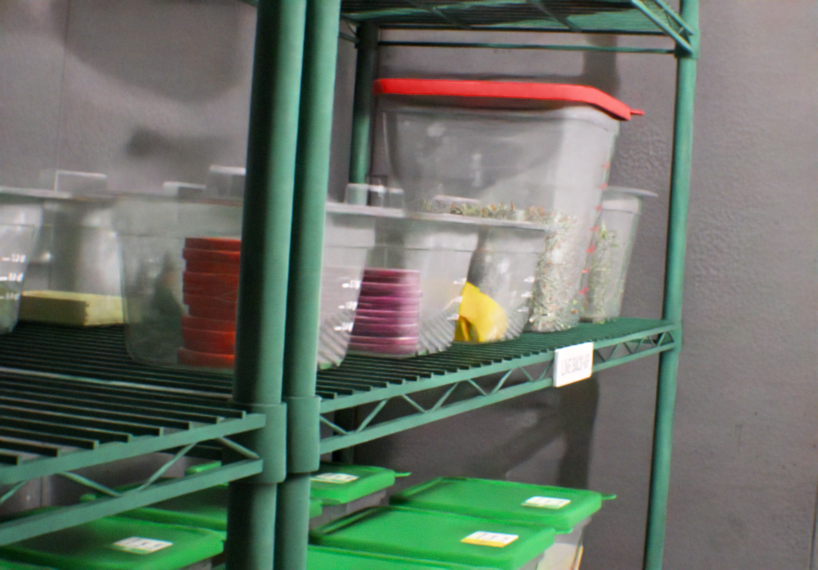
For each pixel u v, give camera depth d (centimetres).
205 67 169.6
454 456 217.2
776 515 203.5
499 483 170.3
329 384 90.9
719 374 206.0
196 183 169.7
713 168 206.2
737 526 205.1
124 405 72.6
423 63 218.6
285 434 77.8
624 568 209.8
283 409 77.0
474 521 147.1
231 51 175.5
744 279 205.0
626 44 209.8
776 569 203.5
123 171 153.9
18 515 130.6
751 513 204.6
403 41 219.5
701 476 206.7
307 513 81.5
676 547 207.6
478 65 216.2
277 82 76.0
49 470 57.0
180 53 163.7
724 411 205.7
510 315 151.5
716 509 206.0
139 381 85.4
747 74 204.8
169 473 167.6
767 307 204.0
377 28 207.4
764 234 204.1
